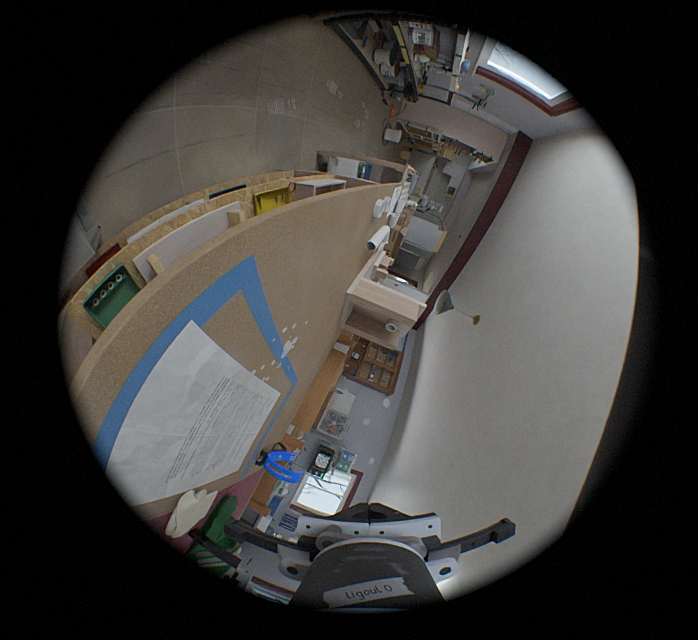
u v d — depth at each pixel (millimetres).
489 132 1353
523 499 299
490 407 1145
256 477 293
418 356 3889
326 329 504
